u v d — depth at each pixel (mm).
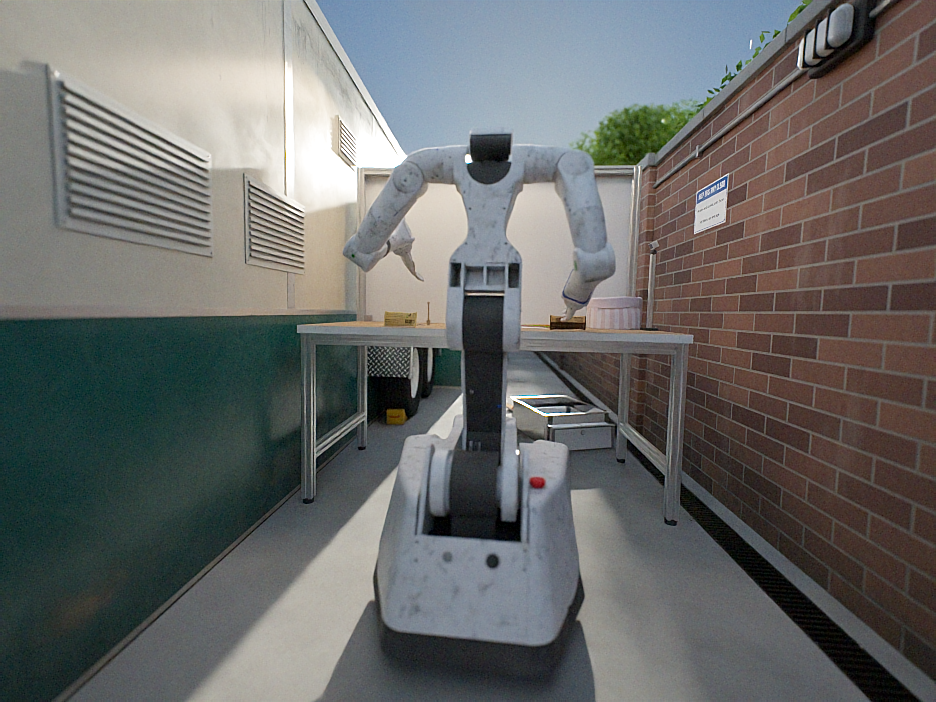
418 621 937
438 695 917
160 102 1097
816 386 1355
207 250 1277
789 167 1510
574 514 1747
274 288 1674
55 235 847
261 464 1613
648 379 2797
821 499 1325
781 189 1548
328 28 2123
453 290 1149
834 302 1294
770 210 1605
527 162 1171
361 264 1317
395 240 1482
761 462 1617
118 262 986
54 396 852
